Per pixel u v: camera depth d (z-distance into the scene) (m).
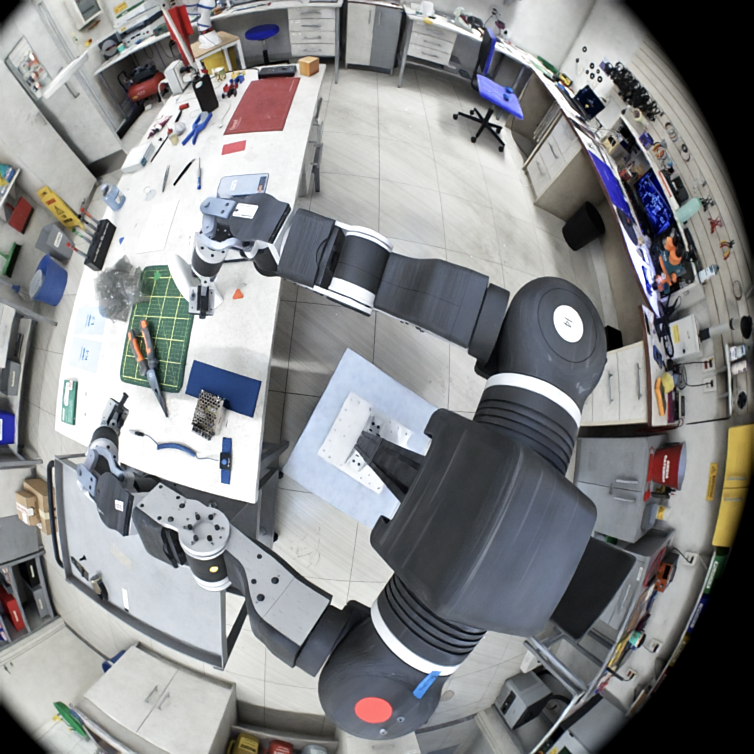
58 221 1.520
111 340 0.585
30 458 1.281
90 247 0.578
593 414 1.008
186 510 0.245
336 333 1.404
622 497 0.726
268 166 0.660
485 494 0.119
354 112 1.706
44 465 1.278
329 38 1.343
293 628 0.164
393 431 0.852
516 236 1.509
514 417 0.154
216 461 0.537
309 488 0.836
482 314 0.198
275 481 1.166
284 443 1.199
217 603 0.472
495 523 0.106
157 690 0.722
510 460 0.115
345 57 1.884
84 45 0.739
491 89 1.244
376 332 1.402
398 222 1.512
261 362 0.570
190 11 0.778
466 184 1.577
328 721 0.971
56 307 1.487
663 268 0.490
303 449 0.857
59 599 1.061
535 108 1.363
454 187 1.569
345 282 0.277
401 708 0.096
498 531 0.104
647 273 0.647
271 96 0.724
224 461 0.521
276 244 0.283
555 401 0.139
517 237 1.507
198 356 0.574
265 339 0.577
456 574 0.106
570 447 0.133
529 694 0.669
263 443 1.135
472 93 1.834
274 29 1.343
